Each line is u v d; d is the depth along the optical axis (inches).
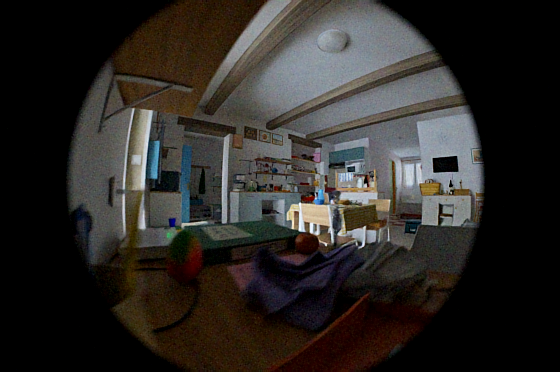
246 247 15.12
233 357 4.68
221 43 9.30
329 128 163.47
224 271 12.26
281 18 45.66
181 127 112.51
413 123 131.91
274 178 161.84
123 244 11.48
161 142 59.36
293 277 9.78
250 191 127.67
